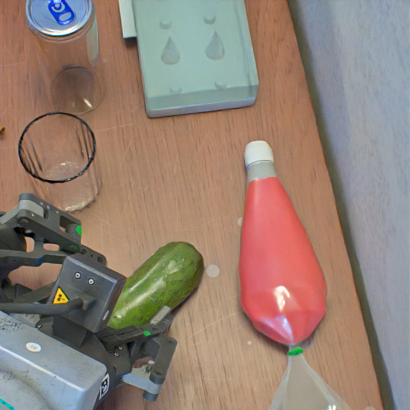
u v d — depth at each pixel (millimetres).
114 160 931
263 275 848
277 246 858
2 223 753
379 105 762
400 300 793
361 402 862
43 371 623
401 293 787
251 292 848
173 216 914
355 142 856
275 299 838
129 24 949
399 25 679
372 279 875
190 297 889
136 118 946
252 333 880
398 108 714
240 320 883
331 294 894
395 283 800
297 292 840
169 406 856
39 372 624
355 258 928
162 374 751
